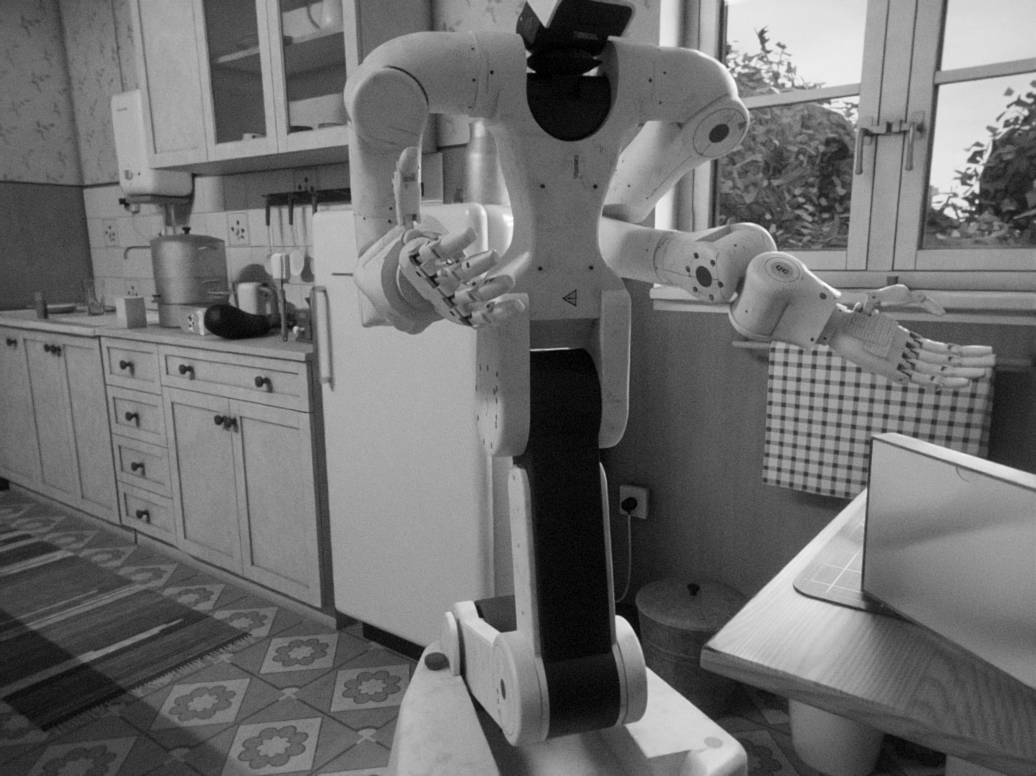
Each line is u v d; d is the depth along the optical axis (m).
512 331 1.043
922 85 1.749
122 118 3.183
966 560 0.648
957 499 0.651
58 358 3.109
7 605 2.554
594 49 1.022
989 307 1.599
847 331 0.945
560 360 1.116
